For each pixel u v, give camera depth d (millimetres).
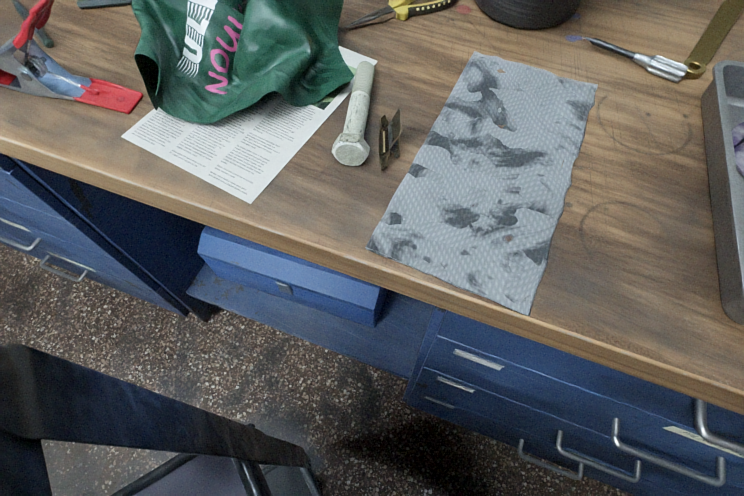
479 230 370
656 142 425
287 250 393
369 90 432
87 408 226
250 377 1182
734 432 436
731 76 433
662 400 434
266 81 398
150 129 424
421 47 494
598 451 730
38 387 197
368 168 404
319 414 1137
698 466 587
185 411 363
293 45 422
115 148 412
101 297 1293
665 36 510
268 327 1254
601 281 348
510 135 423
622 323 331
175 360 1203
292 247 382
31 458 177
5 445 168
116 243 818
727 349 322
